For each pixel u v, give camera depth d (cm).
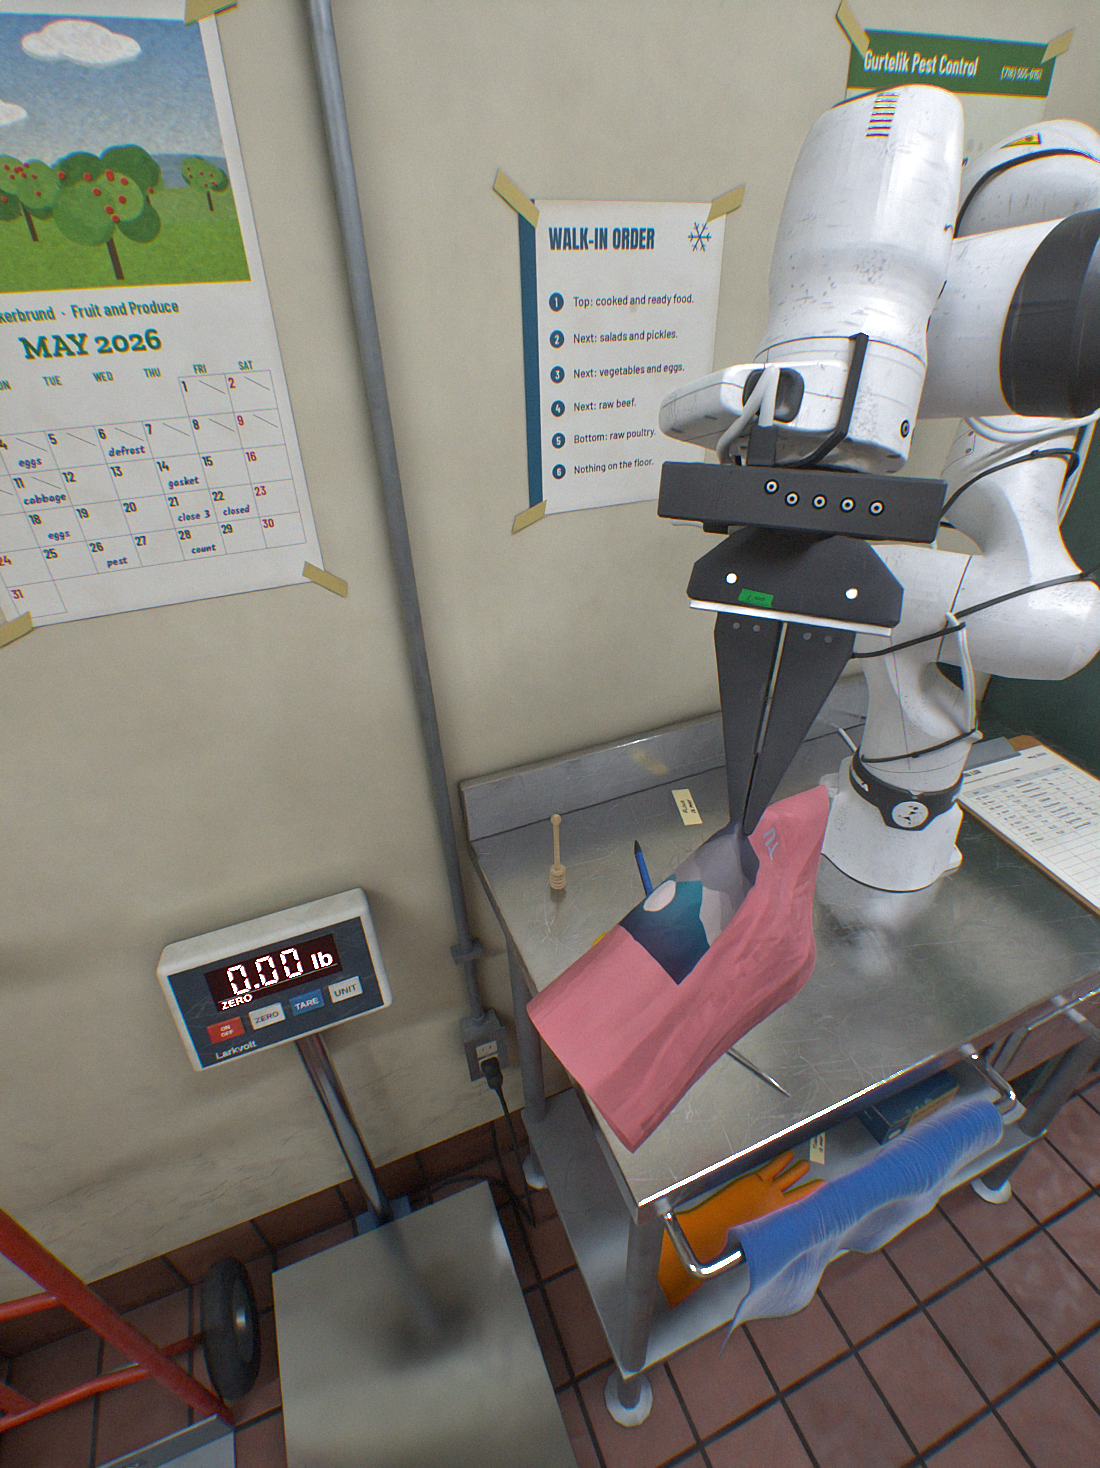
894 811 78.1
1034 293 33.6
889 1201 63.1
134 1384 113.9
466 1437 100.3
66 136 47.0
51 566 60.1
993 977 72.3
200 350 56.4
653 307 68.6
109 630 64.7
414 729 83.2
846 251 32.1
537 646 83.9
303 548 67.6
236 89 49.2
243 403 59.5
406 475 68.0
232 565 65.9
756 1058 66.1
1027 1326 115.9
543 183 59.7
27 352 52.2
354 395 62.6
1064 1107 146.7
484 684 83.7
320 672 74.9
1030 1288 120.4
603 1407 110.2
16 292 50.2
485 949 108.5
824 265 32.8
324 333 59.3
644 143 61.0
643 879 85.4
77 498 58.3
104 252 51.0
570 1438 107.1
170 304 54.1
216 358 57.1
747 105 62.5
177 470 60.2
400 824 89.6
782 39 60.7
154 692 69.2
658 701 95.9
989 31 66.9
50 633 62.9
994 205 48.0
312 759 79.9
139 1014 89.1
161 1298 124.2
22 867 73.0
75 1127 94.8
